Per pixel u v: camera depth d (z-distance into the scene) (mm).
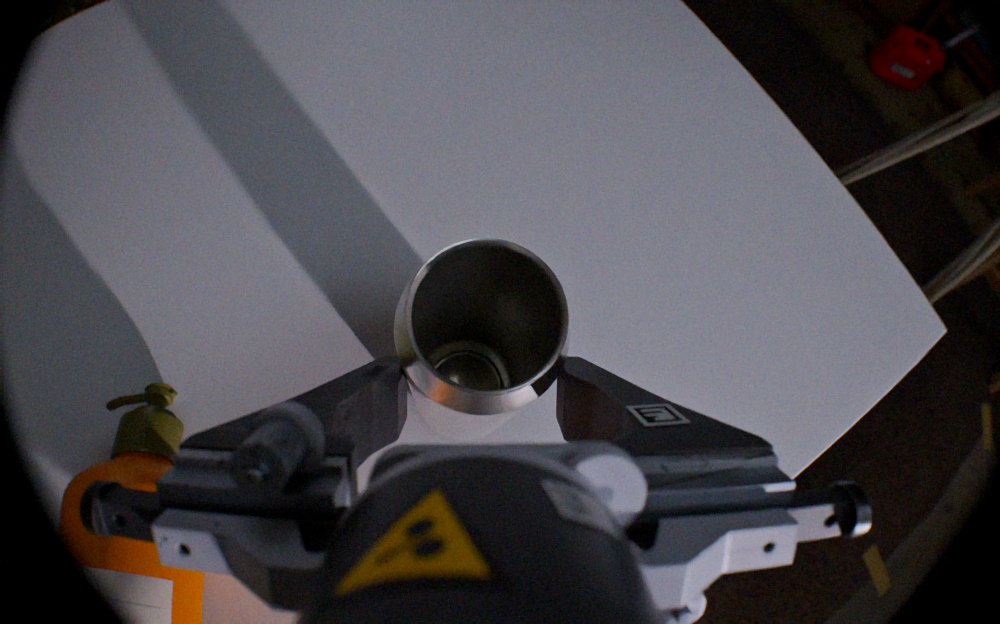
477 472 69
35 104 348
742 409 329
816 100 1579
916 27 1856
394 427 160
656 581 78
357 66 411
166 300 301
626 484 81
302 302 315
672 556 81
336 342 308
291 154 363
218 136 360
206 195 337
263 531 83
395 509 63
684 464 102
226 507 89
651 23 499
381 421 154
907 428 1097
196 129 360
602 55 463
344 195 354
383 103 397
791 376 346
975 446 1101
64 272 296
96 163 334
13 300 279
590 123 422
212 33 406
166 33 399
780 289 377
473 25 455
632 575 59
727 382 336
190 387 281
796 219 412
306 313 313
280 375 293
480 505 60
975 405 1158
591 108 430
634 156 413
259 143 363
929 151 1584
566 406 163
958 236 1426
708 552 83
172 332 293
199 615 193
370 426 149
